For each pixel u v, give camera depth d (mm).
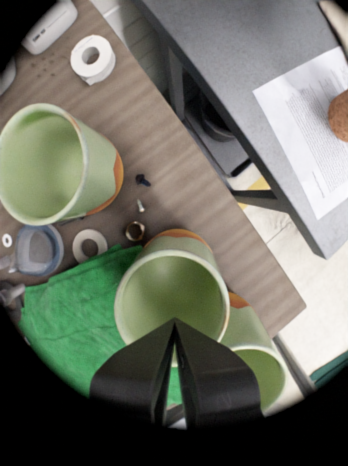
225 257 241
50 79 233
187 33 282
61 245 231
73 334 198
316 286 1171
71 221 226
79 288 188
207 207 241
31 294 221
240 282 242
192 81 901
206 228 240
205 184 241
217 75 283
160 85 741
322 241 288
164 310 193
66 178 215
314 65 291
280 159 287
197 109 945
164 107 239
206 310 174
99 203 170
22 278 228
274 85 287
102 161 152
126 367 57
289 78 288
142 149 238
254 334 145
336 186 290
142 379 52
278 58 288
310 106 289
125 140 237
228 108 284
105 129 236
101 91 236
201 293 209
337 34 287
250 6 288
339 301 1178
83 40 220
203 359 65
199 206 240
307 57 291
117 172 186
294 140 287
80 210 146
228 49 285
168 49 443
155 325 164
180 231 189
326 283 1174
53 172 199
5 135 126
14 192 138
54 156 195
